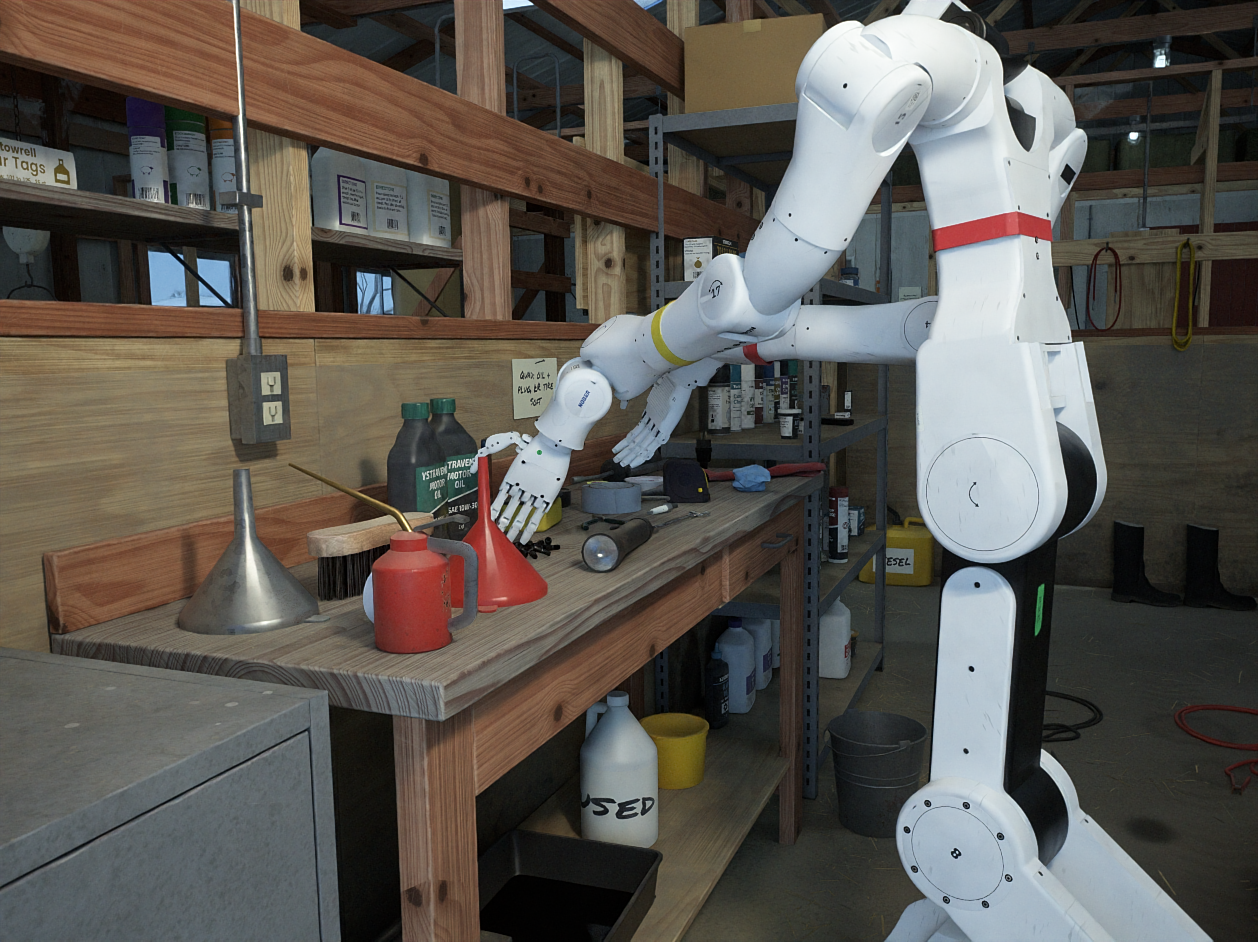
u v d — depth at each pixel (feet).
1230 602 15.292
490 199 6.718
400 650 3.394
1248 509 15.879
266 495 4.742
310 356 4.990
